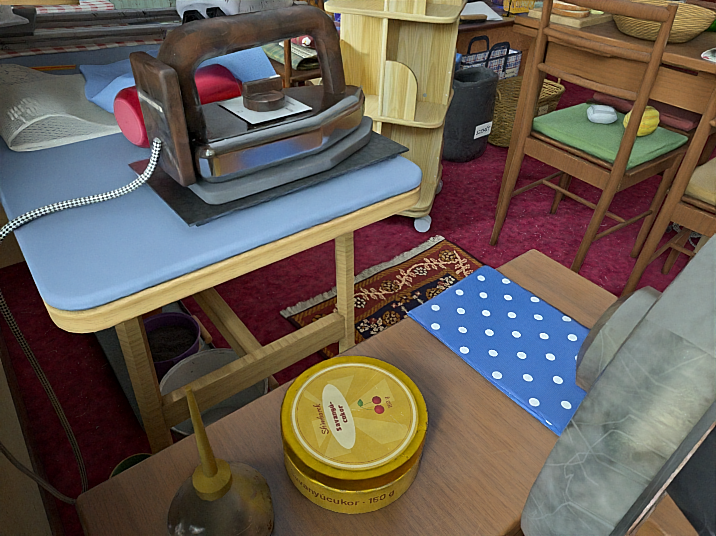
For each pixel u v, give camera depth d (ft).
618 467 0.366
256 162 1.383
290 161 1.470
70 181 1.502
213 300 2.206
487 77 7.917
